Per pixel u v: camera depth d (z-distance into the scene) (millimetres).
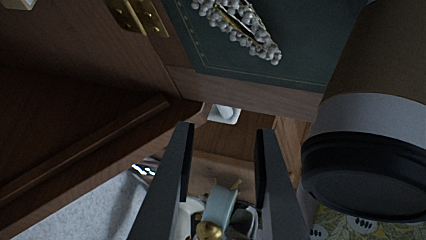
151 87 467
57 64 491
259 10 317
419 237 1322
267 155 172
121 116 463
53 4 394
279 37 335
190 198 1292
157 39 389
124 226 1379
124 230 1383
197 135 1077
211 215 1023
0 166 480
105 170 455
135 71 449
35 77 523
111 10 373
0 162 482
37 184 459
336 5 290
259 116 1064
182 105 465
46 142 481
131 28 386
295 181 1350
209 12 315
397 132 204
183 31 366
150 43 398
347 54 242
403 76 217
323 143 216
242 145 1042
